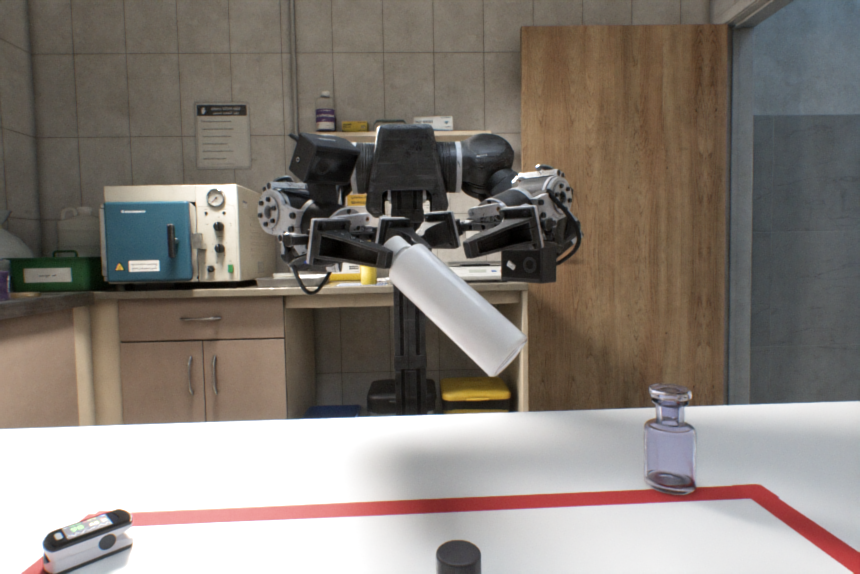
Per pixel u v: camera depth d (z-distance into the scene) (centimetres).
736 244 246.0
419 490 51.9
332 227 49.5
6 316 147.4
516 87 249.0
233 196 190.4
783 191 256.8
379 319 252.5
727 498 49.0
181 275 185.3
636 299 241.8
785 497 49.1
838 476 53.3
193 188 189.7
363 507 48.6
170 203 183.8
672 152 238.5
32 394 161.7
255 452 62.7
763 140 255.0
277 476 55.7
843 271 260.1
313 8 243.5
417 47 246.2
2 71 222.7
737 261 246.5
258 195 216.2
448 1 245.7
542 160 237.5
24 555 41.7
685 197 239.7
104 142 243.1
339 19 244.2
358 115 246.9
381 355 253.4
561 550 41.1
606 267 240.7
